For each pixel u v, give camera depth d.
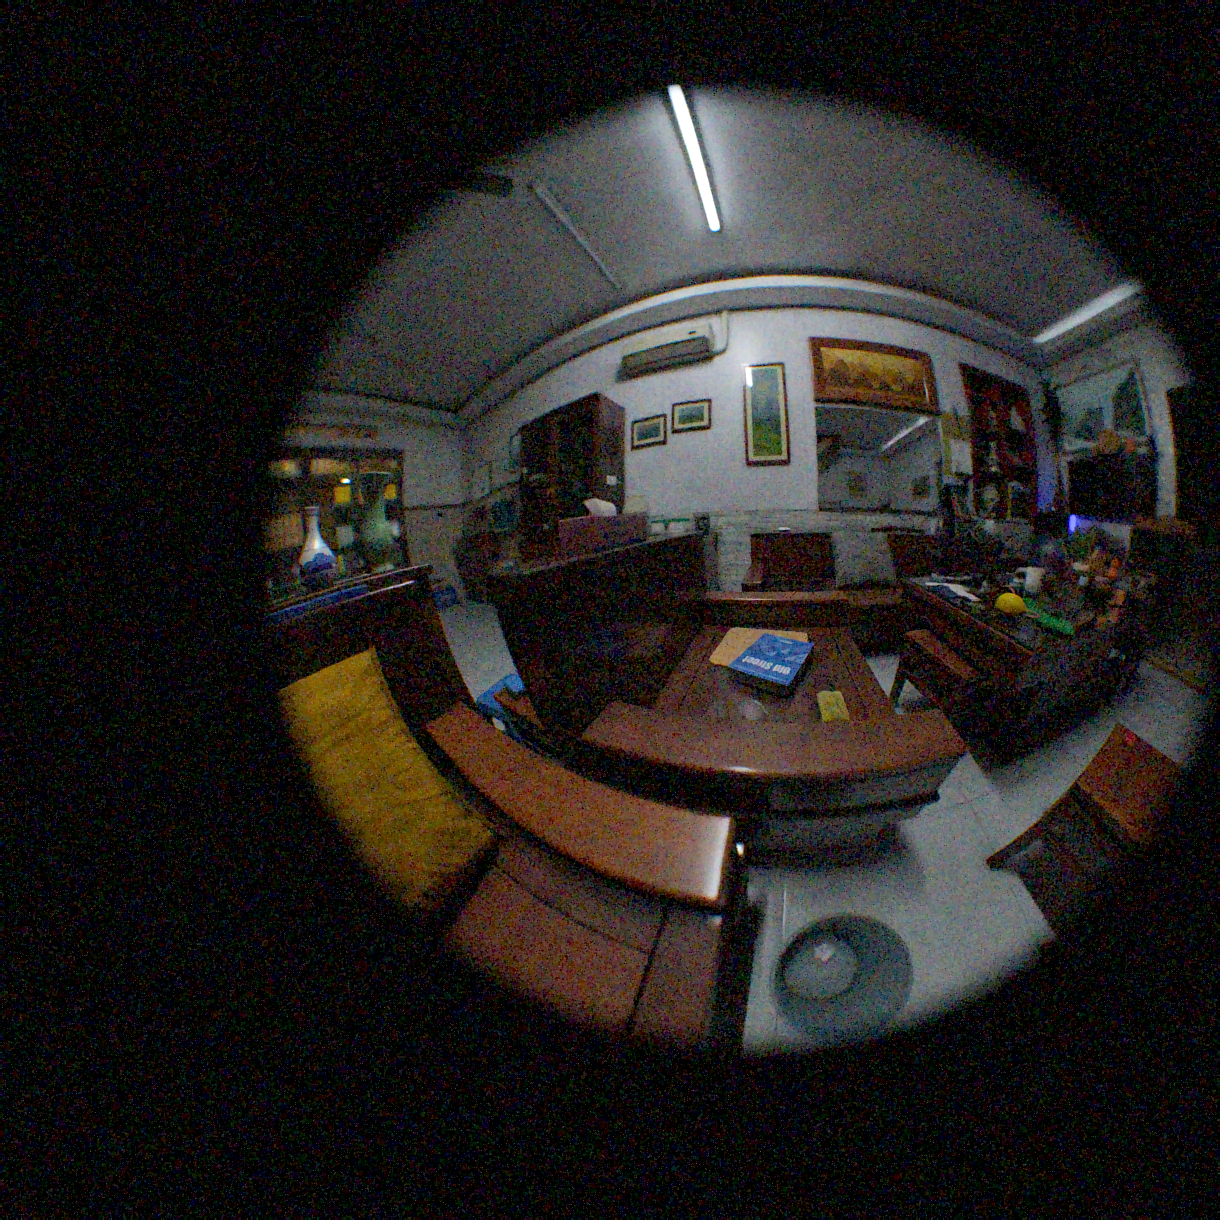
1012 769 0.380
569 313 1.167
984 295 0.705
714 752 0.276
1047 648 0.297
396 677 0.130
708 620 0.972
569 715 0.265
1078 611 0.389
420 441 1.294
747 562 1.929
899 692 0.829
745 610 0.944
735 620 0.959
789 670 0.585
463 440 2.000
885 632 1.328
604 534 0.385
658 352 1.449
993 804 0.310
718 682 0.606
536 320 1.070
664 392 1.675
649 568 0.548
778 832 0.300
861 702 0.491
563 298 0.970
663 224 0.578
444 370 0.923
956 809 0.356
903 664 0.798
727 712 0.492
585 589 0.332
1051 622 0.348
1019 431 1.300
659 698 0.532
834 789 0.241
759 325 1.449
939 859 0.241
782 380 1.551
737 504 1.836
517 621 0.238
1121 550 0.599
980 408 1.412
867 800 0.245
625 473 1.872
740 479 1.790
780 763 0.256
